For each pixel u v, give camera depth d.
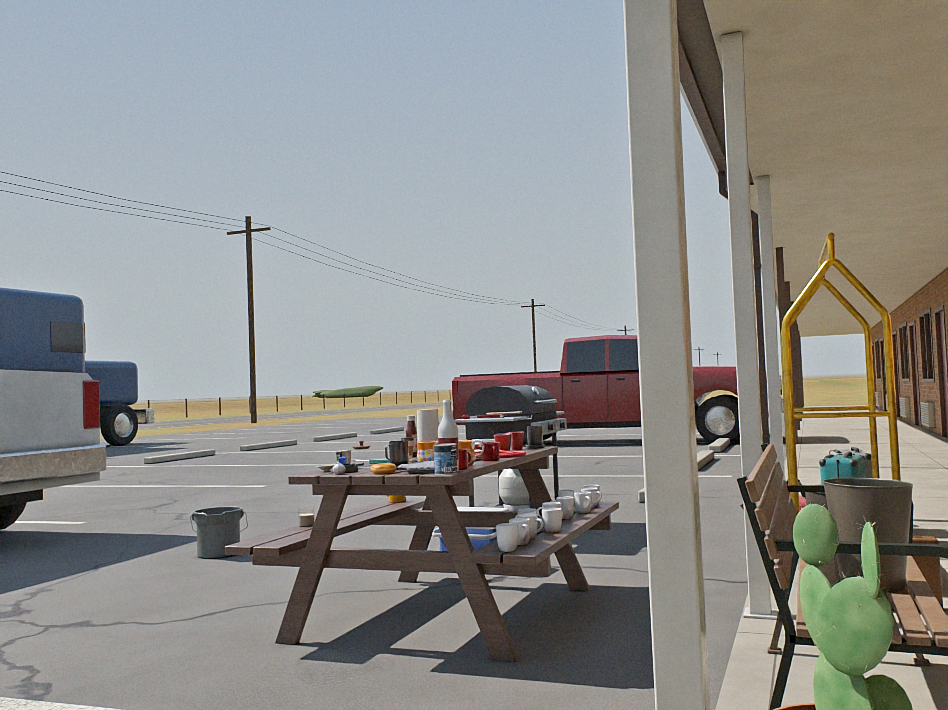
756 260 6.698
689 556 1.602
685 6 3.685
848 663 1.755
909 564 2.811
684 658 1.602
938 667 3.116
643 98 1.653
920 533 5.724
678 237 1.624
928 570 3.831
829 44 4.124
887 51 4.249
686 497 1.607
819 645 1.808
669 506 1.617
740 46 3.916
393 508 4.606
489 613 3.362
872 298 4.264
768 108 5.045
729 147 3.921
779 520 2.507
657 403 1.630
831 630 1.779
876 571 1.657
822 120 5.327
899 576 2.466
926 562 3.834
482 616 3.371
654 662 1.621
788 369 4.379
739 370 3.882
